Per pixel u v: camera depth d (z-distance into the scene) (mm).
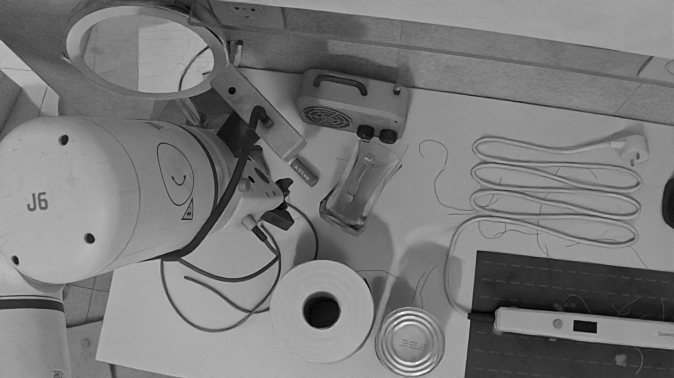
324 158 846
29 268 356
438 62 793
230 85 521
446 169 835
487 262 796
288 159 528
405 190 829
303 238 818
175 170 414
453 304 779
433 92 865
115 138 369
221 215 498
